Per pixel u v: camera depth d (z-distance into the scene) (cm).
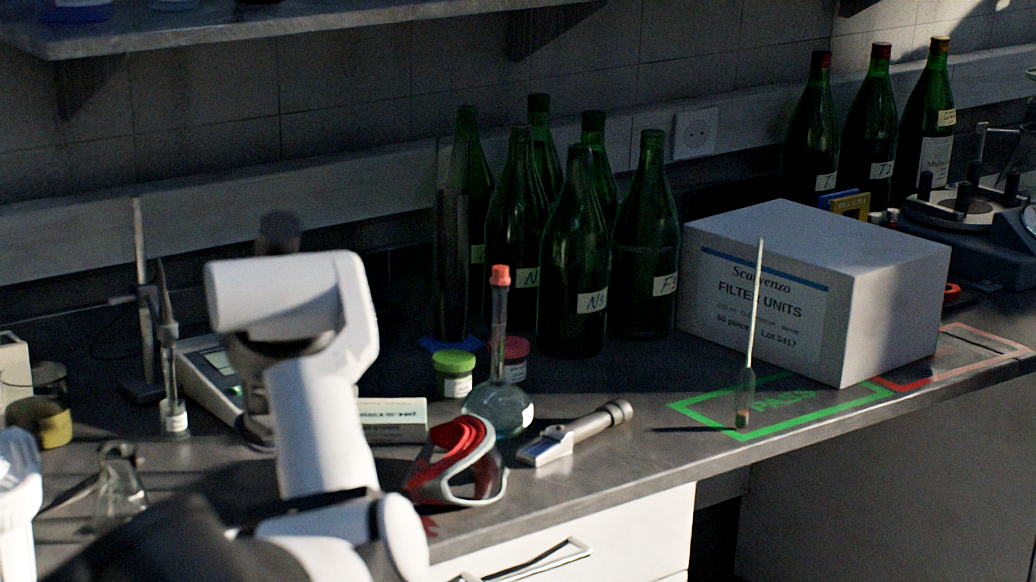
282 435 128.3
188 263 216.4
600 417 187.3
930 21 283.2
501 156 233.3
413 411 187.1
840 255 202.5
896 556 267.8
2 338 191.9
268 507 125.3
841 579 279.6
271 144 216.7
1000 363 211.1
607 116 243.7
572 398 198.0
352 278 132.8
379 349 211.3
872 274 197.2
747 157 270.2
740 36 258.5
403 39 222.2
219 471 178.0
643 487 178.8
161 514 94.4
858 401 198.8
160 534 93.9
